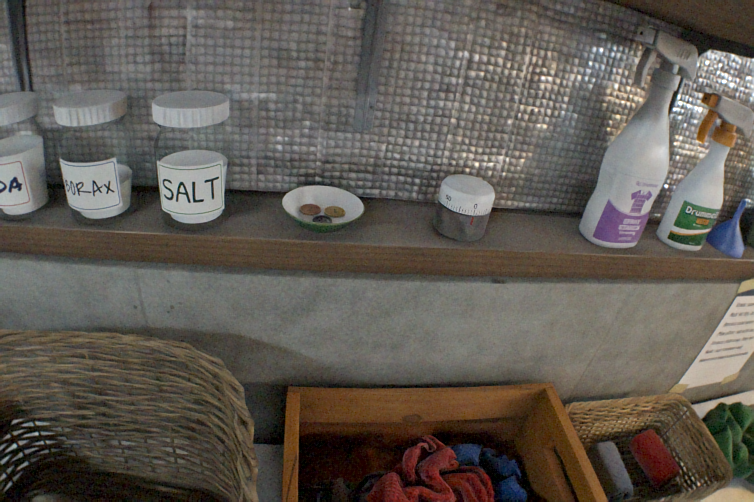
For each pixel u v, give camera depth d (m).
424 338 0.523
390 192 0.544
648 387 0.671
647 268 0.527
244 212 0.481
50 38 0.386
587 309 0.534
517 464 0.582
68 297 0.436
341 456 0.570
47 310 0.442
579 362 0.594
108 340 0.388
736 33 0.312
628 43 0.465
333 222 0.470
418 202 0.558
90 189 0.390
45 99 0.420
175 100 0.388
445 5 0.428
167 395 0.429
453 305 0.499
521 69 0.472
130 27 0.399
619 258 0.510
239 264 0.452
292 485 0.399
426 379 0.566
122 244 0.423
